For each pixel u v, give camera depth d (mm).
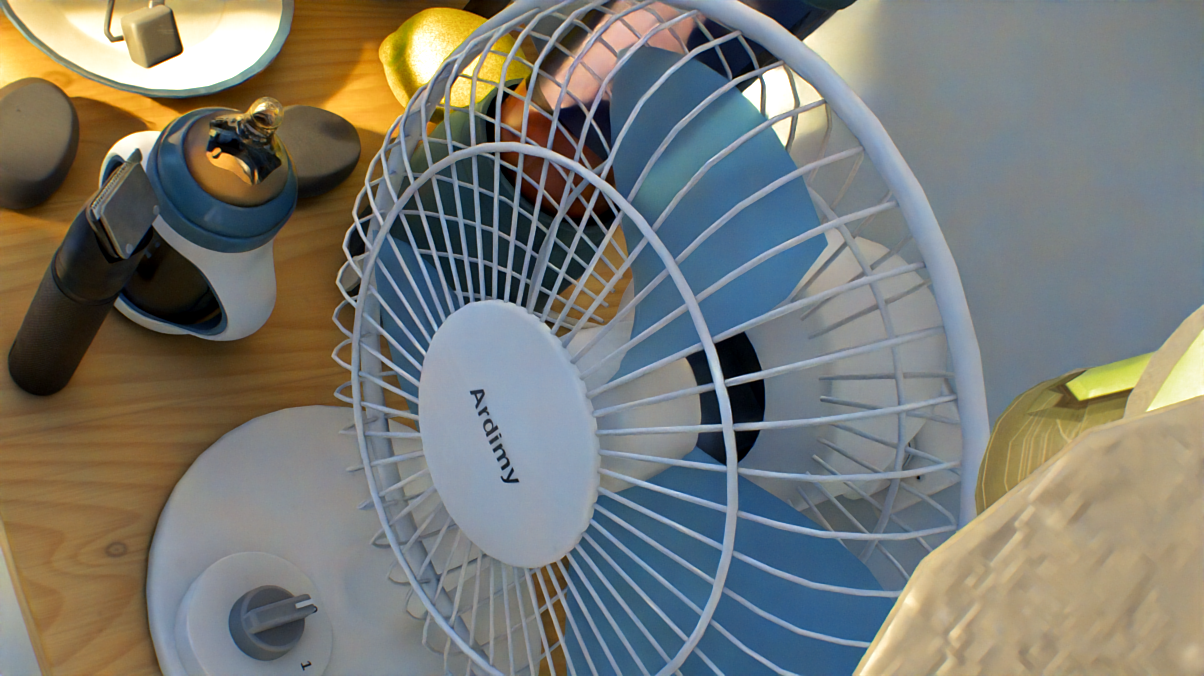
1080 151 627
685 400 383
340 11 787
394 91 755
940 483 712
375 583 549
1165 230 599
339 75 761
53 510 537
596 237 638
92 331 517
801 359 397
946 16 672
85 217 458
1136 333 619
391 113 773
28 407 551
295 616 520
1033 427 70
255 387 630
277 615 514
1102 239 626
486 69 743
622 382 329
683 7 345
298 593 553
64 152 592
